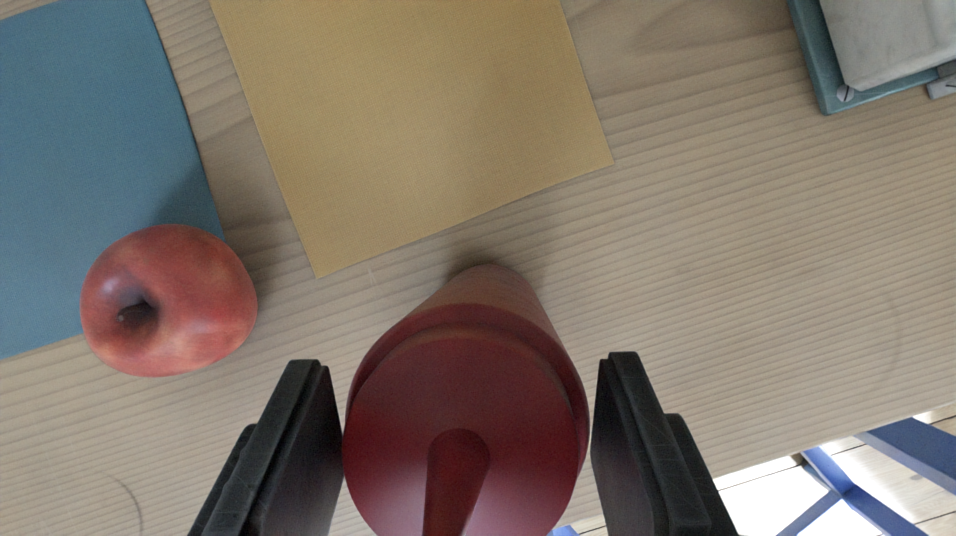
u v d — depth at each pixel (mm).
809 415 272
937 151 264
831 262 268
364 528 282
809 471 998
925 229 266
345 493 281
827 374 271
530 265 272
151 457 283
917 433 465
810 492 1041
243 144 273
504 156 269
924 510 1036
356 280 275
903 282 267
